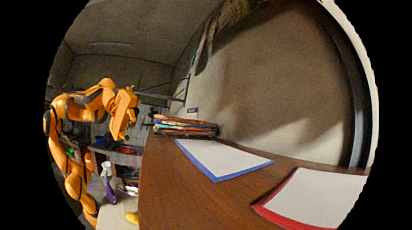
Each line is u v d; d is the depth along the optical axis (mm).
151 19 803
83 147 841
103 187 747
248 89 311
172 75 2257
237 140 322
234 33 404
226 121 384
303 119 161
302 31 135
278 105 219
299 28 140
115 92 269
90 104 199
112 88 276
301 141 158
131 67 1714
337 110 91
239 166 121
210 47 623
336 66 80
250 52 312
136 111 352
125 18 604
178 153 152
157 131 271
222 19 385
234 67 382
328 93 110
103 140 1170
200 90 636
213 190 70
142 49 1471
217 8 690
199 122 338
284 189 60
